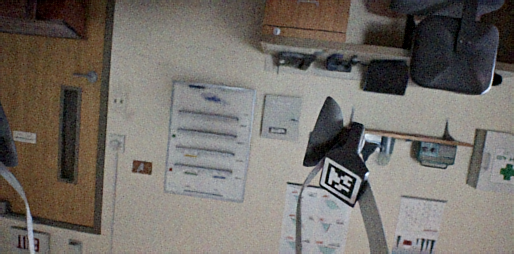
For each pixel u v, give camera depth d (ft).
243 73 7.806
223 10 7.675
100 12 7.893
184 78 7.936
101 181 8.375
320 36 5.720
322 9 5.666
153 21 7.838
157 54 7.922
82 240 8.661
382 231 0.421
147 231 8.474
